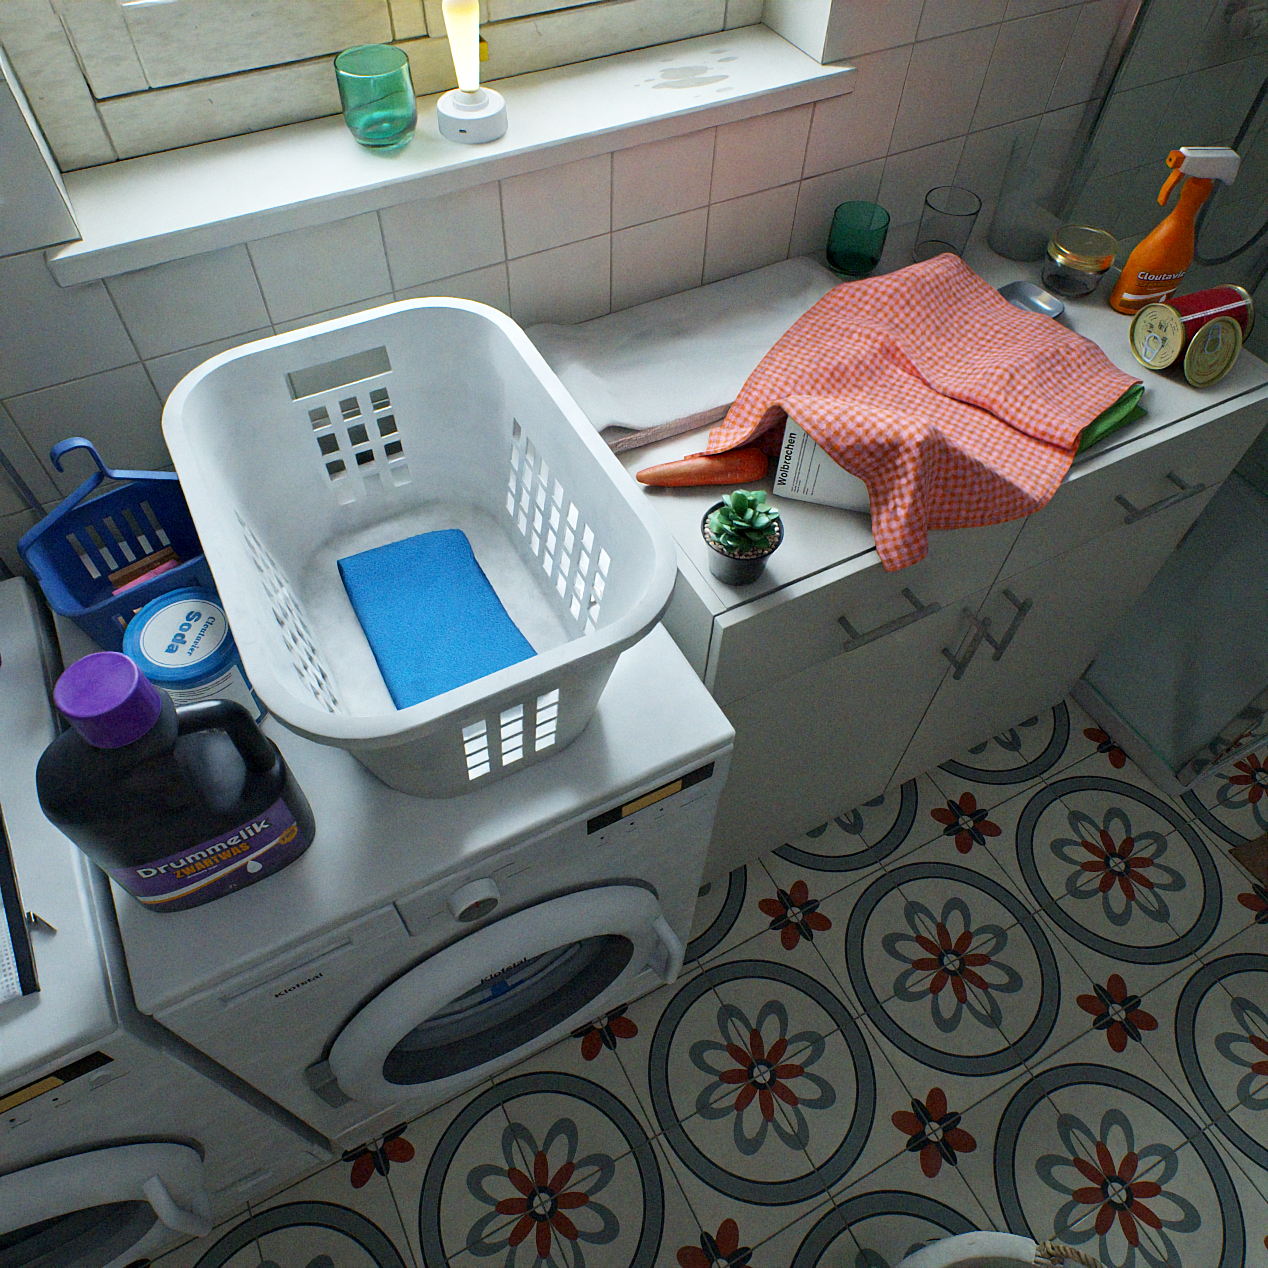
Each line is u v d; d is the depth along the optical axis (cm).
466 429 108.0
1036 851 180.3
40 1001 80.2
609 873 110.5
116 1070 85.8
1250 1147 150.9
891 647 127.1
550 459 94.8
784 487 111.1
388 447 132.7
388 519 113.0
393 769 82.1
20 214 90.8
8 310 96.5
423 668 97.7
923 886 175.9
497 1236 142.4
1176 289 132.7
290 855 86.0
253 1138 120.2
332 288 111.4
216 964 82.2
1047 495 113.4
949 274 131.2
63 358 102.6
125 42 96.5
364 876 87.1
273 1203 144.5
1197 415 122.7
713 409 118.7
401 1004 101.0
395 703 97.2
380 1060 106.0
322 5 102.3
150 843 74.2
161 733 68.9
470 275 118.8
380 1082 113.7
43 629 107.0
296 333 96.0
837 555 107.2
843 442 102.1
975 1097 154.7
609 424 112.5
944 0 122.0
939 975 166.3
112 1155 98.0
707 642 106.2
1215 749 172.1
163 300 103.1
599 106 113.0
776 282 134.8
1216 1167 149.2
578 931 106.5
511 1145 149.6
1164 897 175.3
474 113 106.0
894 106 130.7
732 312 130.4
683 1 120.4
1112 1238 143.3
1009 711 177.4
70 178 101.6
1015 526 117.3
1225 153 118.2
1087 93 146.5
